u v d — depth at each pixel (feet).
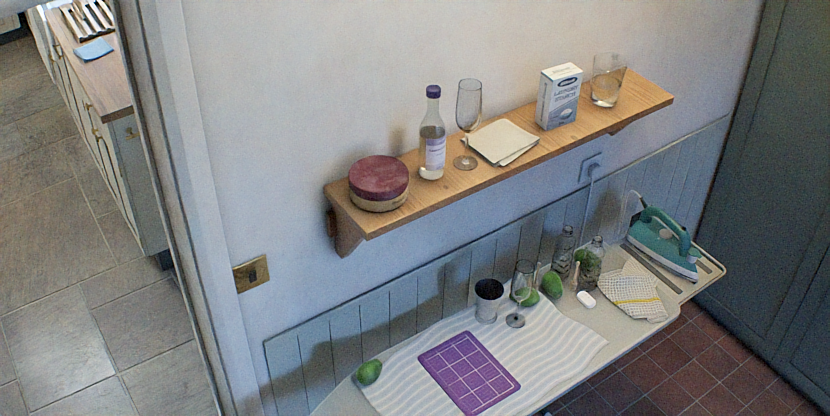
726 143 9.310
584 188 7.782
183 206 5.001
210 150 4.906
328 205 5.829
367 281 6.634
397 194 5.382
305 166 5.468
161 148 4.834
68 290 11.140
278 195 5.476
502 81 6.167
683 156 8.739
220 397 7.054
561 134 6.169
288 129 5.186
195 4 4.252
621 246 7.783
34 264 11.552
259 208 5.440
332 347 6.857
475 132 6.119
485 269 7.581
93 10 11.589
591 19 6.368
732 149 9.116
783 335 9.392
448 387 6.402
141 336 10.498
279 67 4.851
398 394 6.360
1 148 13.954
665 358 10.210
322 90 5.163
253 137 5.051
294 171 5.434
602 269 7.467
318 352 6.779
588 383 9.936
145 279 11.342
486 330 6.887
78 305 10.914
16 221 12.332
